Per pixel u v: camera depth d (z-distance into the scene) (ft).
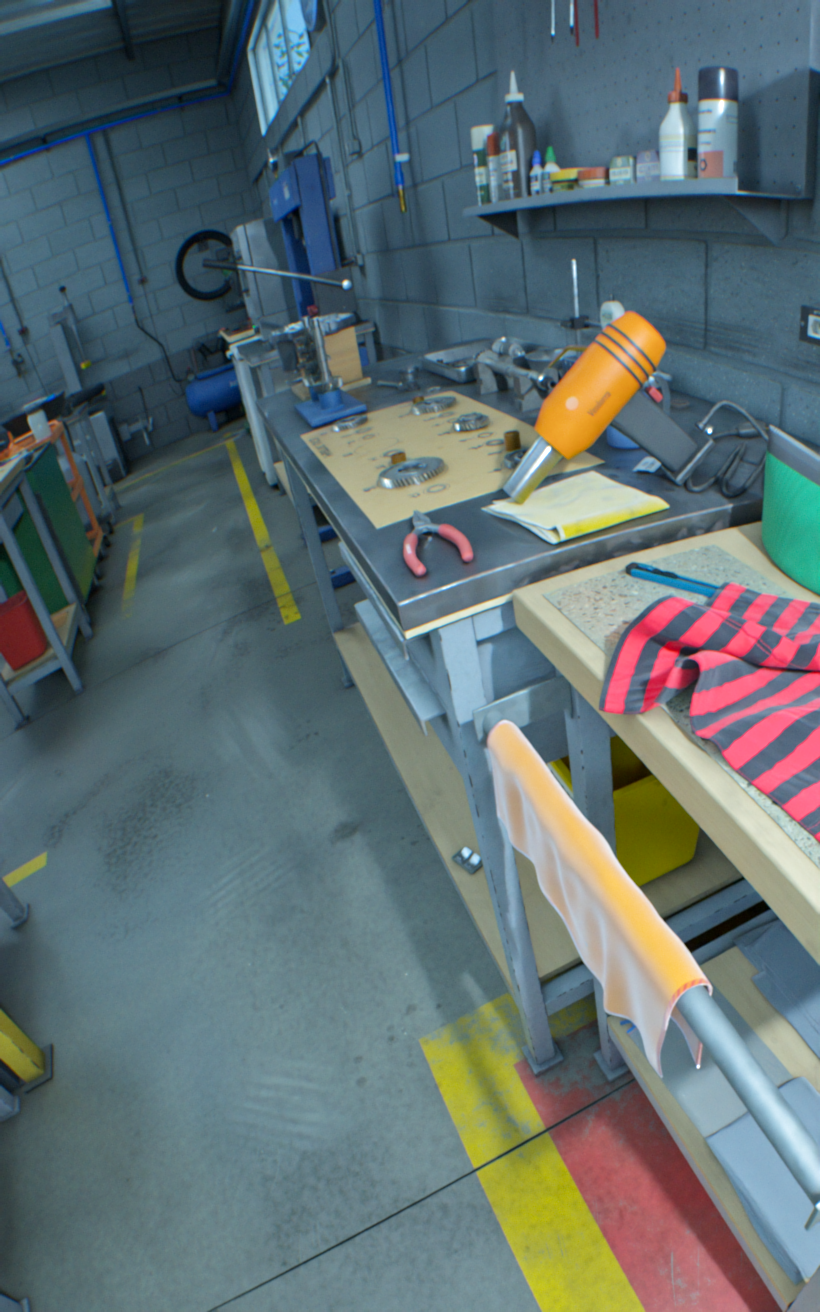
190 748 6.836
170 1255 3.784
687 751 1.727
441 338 6.631
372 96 5.219
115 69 9.436
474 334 5.888
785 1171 3.399
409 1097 4.434
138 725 7.242
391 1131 4.297
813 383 2.957
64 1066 4.573
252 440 15.377
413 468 2.972
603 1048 4.397
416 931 5.219
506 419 3.477
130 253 12.998
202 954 5.167
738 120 2.289
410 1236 3.909
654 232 3.263
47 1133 4.239
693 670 1.808
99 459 12.454
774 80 2.015
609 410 2.336
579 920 2.169
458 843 4.837
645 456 2.940
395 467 2.987
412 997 4.879
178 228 13.281
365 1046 4.658
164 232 13.139
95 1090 4.456
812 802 1.589
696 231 3.008
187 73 10.436
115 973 5.086
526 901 4.509
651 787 3.911
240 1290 3.685
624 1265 3.800
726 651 1.870
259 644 8.059
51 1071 4.524
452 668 2.467
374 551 2.433
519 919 3.540
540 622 2.160
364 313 8.772
